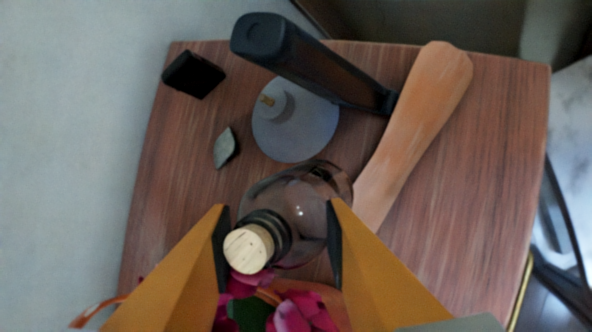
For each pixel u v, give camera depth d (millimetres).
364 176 294
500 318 245
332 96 251
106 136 385
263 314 243
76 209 363
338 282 129
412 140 292
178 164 396
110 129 388
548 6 505
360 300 95
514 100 264
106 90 374
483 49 753
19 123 291
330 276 309
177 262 101
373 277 89
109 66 371
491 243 258
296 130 320
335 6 754
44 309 331
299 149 327
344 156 319
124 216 423
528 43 653
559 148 372
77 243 367
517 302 335
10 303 294
